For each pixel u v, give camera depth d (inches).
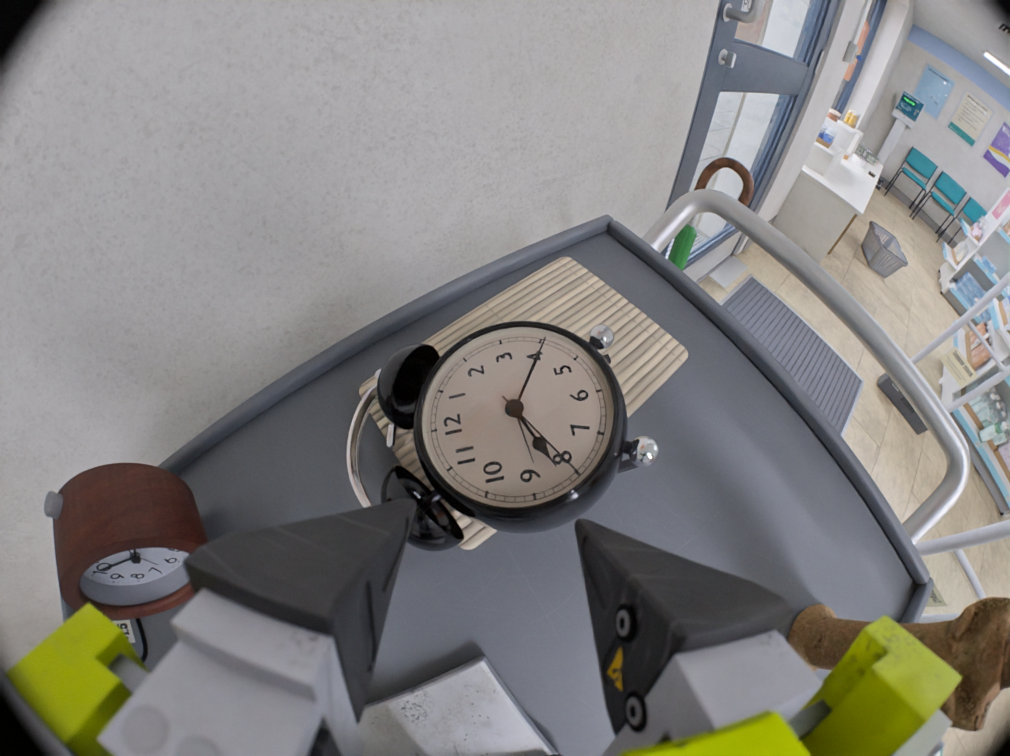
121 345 7.74
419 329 9.89
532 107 13.24
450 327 9.67
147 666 4.11
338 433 8.28
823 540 6.21
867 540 5.93
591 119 15.72
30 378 4.47
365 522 2.60
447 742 4.27
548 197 18.77
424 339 9.70
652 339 9.28
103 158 3.93
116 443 9.28
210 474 7.58
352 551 1.99
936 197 70.06
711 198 9.92
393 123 10.33
